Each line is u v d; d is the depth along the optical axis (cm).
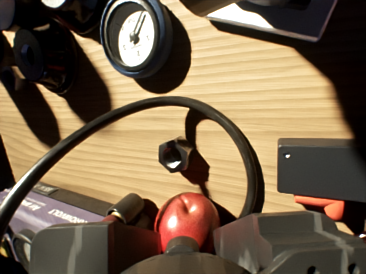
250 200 17.4
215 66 16.3
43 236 7.2
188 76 17.5
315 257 5.7
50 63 20.5
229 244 10.4
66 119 25.9
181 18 16.3
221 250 11.8
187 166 18.6
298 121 15.0
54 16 21.8
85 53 21.5
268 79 15.0
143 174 23.0
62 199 26.6
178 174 21.0
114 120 15.3
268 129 16.0
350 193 12.8
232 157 18.0
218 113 16.6
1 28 21.7
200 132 18.6
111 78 21.0
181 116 18.9
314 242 6.0
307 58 13.6
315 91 14.0
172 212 16.4
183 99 16.8
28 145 31.5
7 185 213.8
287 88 14.7
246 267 8.4
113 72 20.7
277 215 7.2
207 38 16.0
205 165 19.3
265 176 17.2
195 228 15.7
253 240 7.7
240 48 15.2
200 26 15.9
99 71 21.4
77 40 21.5
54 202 25.9
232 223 9.9
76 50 21.5
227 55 15.7
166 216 16.5
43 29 20.3
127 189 24.9
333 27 12.6
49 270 7.0
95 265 7.0
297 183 14.0
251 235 7.9
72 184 29.5
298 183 14.0
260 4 12.0
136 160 22.9
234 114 16.8
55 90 23.9
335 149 12.5
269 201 17.7
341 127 14.0
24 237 22.7
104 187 26.6
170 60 17.8
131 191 24.7
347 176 12.6
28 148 31.8
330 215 13.8
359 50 12.4
